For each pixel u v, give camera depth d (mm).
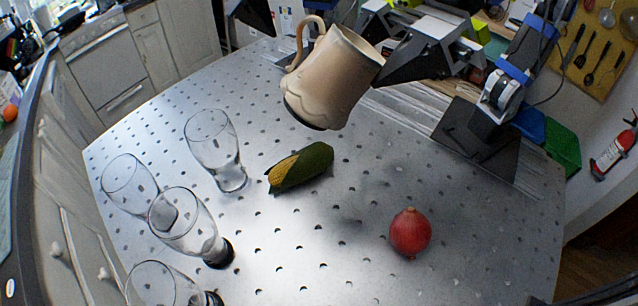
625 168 584
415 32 188
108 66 1164
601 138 852
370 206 451
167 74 1650
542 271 350
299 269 367
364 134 573
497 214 441
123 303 365
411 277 363
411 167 515
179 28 1526
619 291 140
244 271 356
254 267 362
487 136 509
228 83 696
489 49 899
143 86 1487
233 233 398
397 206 452
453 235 413
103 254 443
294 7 1085
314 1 551
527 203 459
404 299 338
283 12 1143
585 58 841
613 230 761
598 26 707
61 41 780
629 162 567
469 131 549
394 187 481
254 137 552
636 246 949
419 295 342
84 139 839
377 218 435
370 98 633
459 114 605
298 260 377
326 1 539
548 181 500
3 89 276
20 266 125
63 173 470
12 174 209
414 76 200
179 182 457
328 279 359
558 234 400
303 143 546
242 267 360
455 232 417
